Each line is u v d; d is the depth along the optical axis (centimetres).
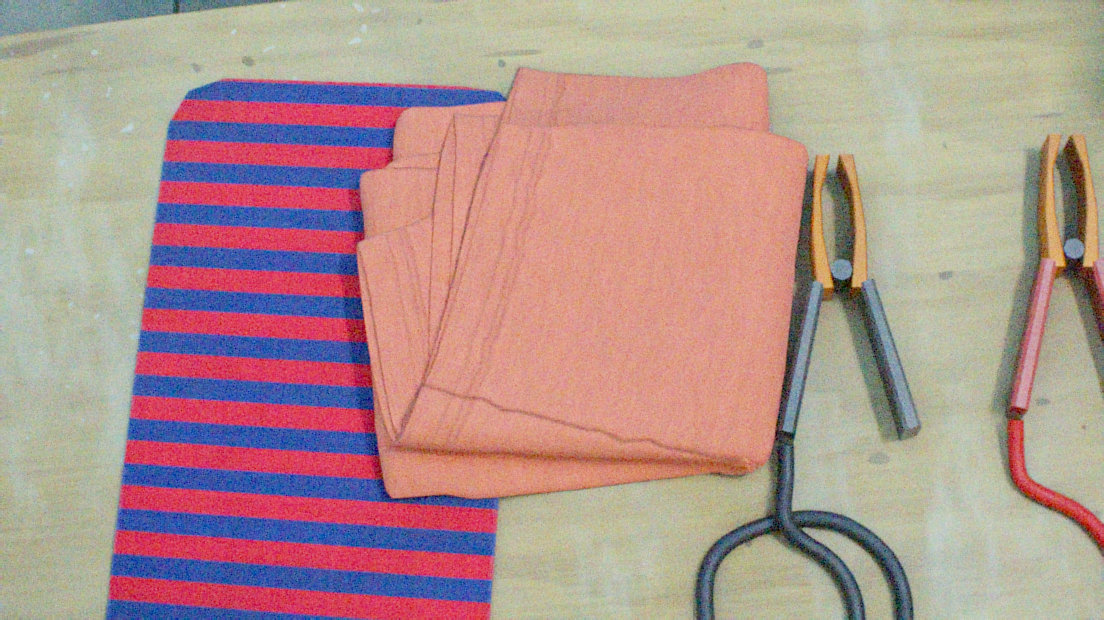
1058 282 91.3
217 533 89.9
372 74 96.3
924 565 88.0
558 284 88.9
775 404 88.2
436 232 90.3
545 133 91.5
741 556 88.6
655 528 89.2
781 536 88.7
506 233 89.5
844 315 91.5
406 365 88.7
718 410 86.9
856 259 89.9
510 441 87.0
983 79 94.4
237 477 90.6
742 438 86.9
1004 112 93.8
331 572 89.1
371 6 97.3
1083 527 88.0
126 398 92.4
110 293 93.9
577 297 88.8
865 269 89.7
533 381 87.6
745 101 92.1
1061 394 89.8
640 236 89.5
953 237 92.2
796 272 92.2
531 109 93.3
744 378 87.2
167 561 89.7
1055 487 88.6
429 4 97.2
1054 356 90.3
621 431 87.0
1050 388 89.9
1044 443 89.2
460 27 96.7
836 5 95.9
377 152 94.7
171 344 92.6
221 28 97.5
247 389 91.8
